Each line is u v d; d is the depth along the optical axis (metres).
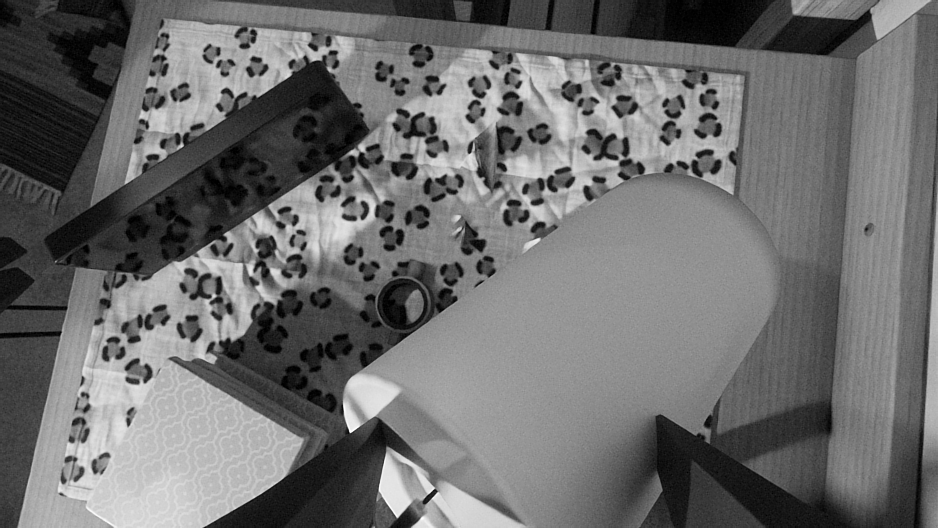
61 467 0.353
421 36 0.366
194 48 0.379
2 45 1.373
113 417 0.352
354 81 0.365
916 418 0.265
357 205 0.354
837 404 0.308
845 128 0.333
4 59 1.367
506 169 0.348
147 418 0.293
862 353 0.293
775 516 0.075
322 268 0.351
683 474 0.098
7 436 1.251
